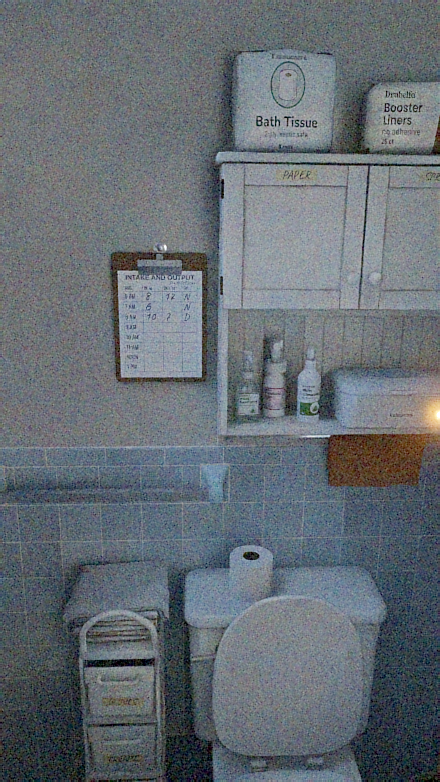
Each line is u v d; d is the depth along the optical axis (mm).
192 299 1532
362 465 1635
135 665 1636
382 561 1784
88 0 1362
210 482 1638
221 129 1448
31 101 1411
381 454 1629
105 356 1583
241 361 1598
